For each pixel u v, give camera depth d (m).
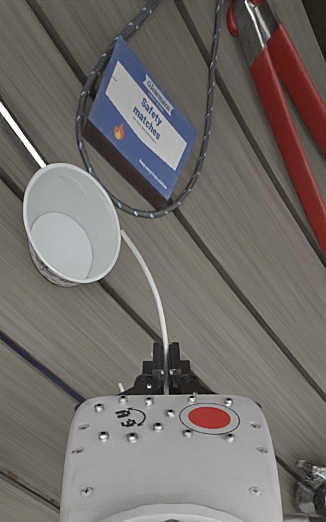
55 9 0.304
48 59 0.306
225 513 0.133
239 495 0.152
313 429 0.465
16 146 0.305
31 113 0.306
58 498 0.360
